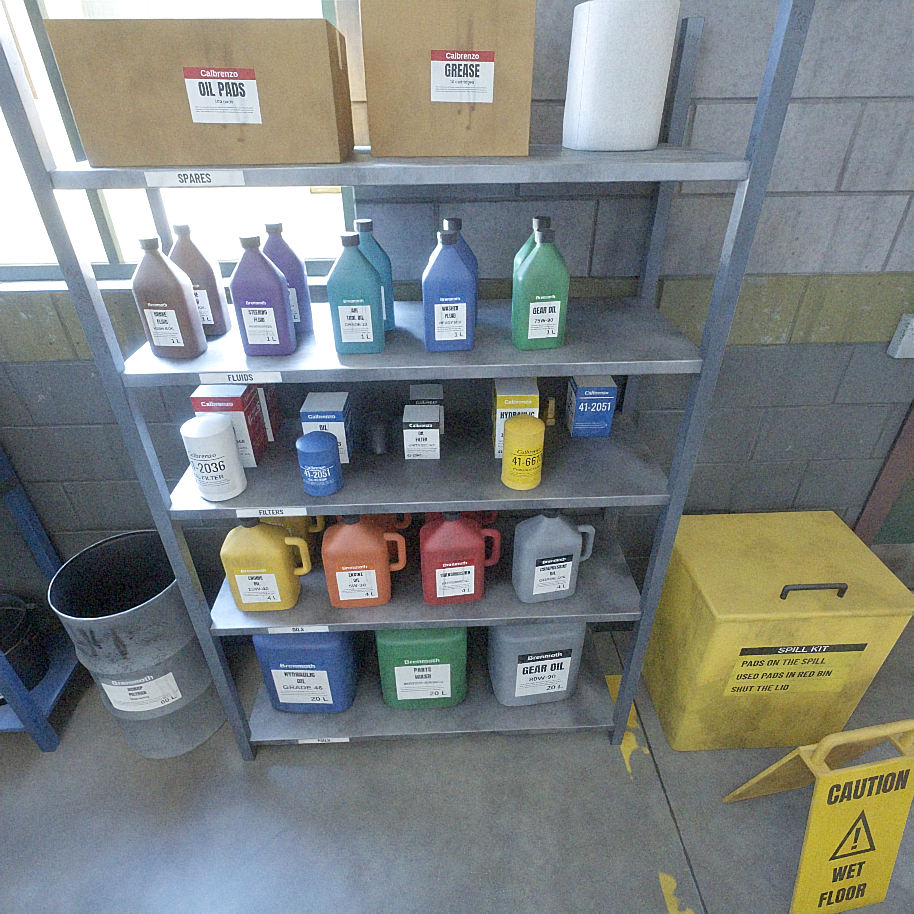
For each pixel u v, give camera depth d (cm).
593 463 145.7
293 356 119.0
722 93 130.0
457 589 155.4
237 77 90.8
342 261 110.5
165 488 129.7
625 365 115.8
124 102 91.5
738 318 159.1
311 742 182.0
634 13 100.8
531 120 131.3
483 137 105.5
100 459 175.4
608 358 116.9
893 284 155.6
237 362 116.6
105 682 165.8
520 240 145.5
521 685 182.8
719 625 154.2
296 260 122.3
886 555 232.0
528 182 96.9
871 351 166.2
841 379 171.0
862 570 164.6
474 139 105.7
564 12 120.9
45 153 92.4
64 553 194.9
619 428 160.7
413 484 138.6
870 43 126.0
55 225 96.8
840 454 185.5
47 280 154.8
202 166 96.2
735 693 170.3
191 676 176.7
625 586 164.1
